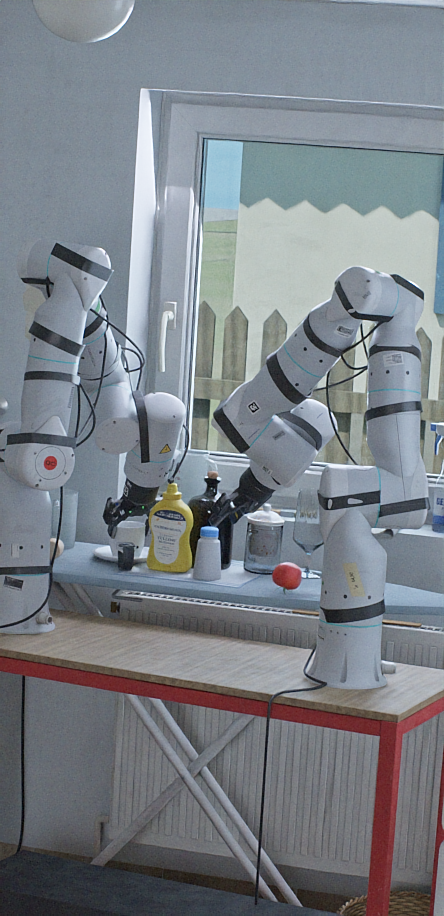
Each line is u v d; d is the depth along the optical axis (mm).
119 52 5570
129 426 5101
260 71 5478
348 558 4663
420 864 5499
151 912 4902
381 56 5392
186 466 5790
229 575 5268
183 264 5732
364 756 5504
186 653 4902
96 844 5752
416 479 4673
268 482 5020
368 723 4525
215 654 4910
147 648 4926
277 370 4806
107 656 4831
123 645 4939
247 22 5473
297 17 5437
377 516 4662
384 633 5459
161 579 5179
